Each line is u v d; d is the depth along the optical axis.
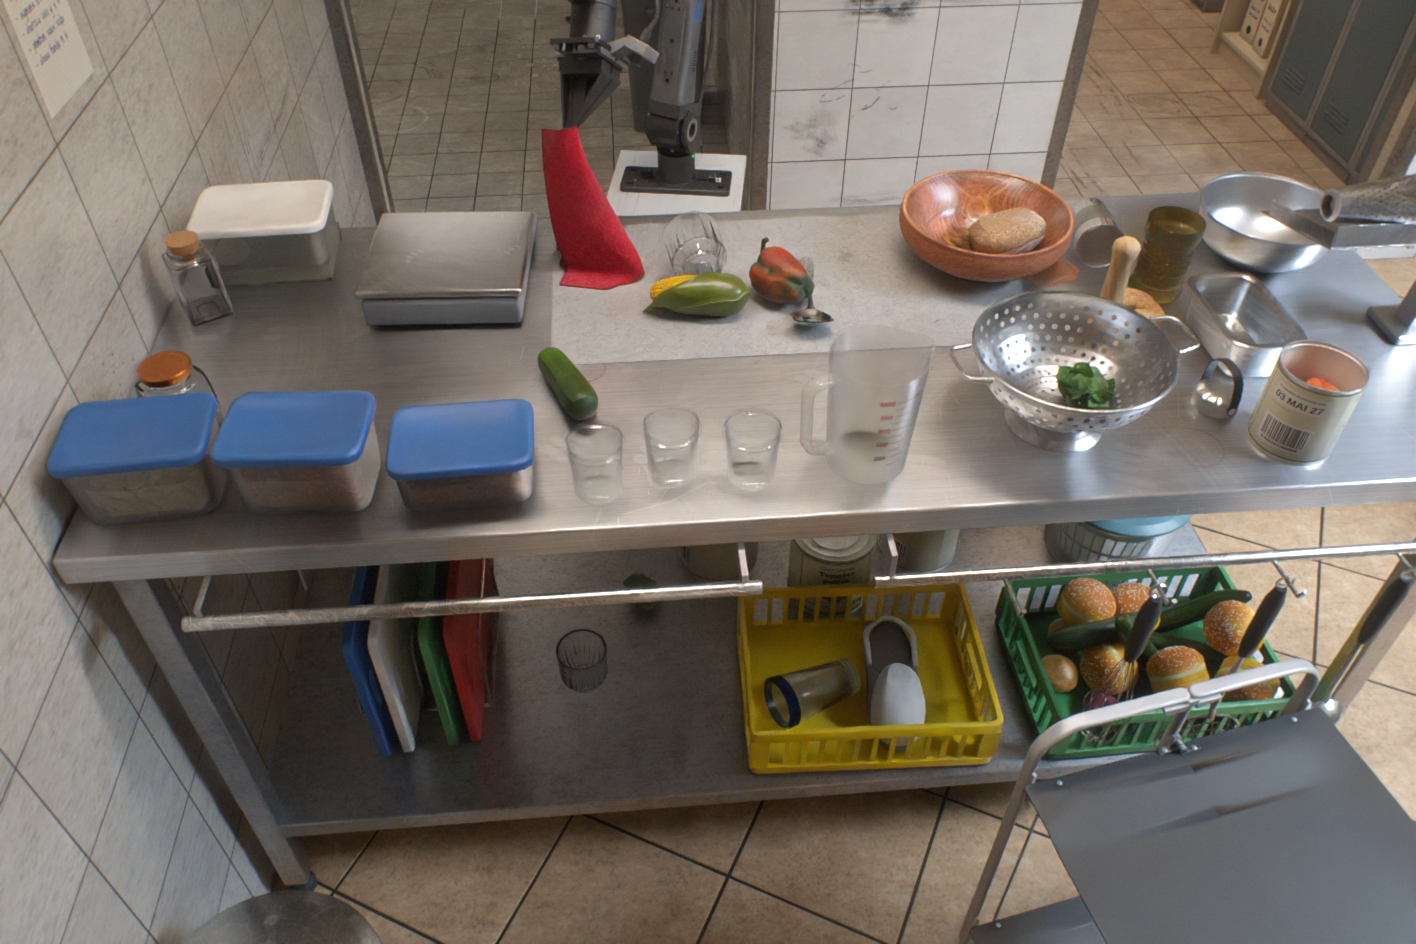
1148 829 1.311
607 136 3.894
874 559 2.116
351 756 1.797
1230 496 1.315
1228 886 1.260
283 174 2.167
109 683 1.353
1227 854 1.288
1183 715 1.354
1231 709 1.737
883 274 1.642
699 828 1.960
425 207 3.537
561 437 1.375
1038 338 1.527
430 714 1.857
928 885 1.884
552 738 1.823
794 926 1.831
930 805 1.994
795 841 1.942
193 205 1.704
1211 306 1.559
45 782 1.199
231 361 1.485
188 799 1.562
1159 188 3.636
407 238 1.591
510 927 1.829
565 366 1.411
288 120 2.220
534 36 4.546
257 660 1.869
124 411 1.259
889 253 1.684
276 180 2.121
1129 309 1.378
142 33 1.555
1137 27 4.629
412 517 1.272
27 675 1.176
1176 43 4.508
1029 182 1.674
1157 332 1.352
